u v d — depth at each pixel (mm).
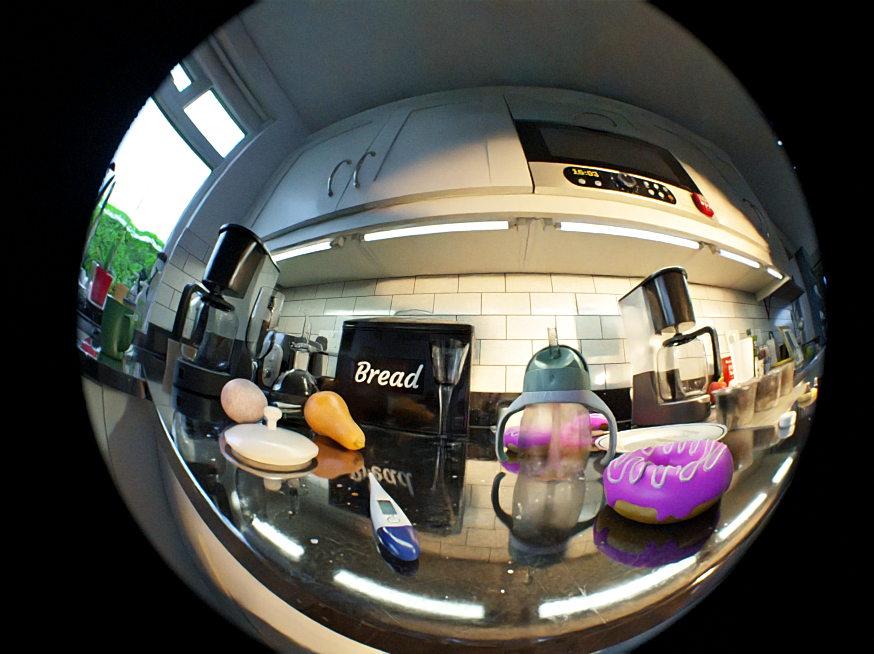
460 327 498
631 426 398
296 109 766
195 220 448
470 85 767
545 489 150
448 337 495
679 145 417
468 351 481
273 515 64
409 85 768
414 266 742
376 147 583
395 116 678
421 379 472
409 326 511
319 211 511
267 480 97
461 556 69
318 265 743
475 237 583
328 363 752
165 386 146
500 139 482
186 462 55
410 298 772
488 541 82
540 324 662
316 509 88
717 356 224
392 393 468
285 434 166
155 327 310
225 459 93
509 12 301
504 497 141
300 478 121
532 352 642
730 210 291
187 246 434
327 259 706
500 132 497
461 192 442
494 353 661
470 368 473
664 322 357
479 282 745
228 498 55
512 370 635
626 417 507
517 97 600
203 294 248
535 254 626
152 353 285
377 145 588
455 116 594
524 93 613
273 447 133
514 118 524
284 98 642
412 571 55
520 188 413
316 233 511
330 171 605
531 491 149
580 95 553
